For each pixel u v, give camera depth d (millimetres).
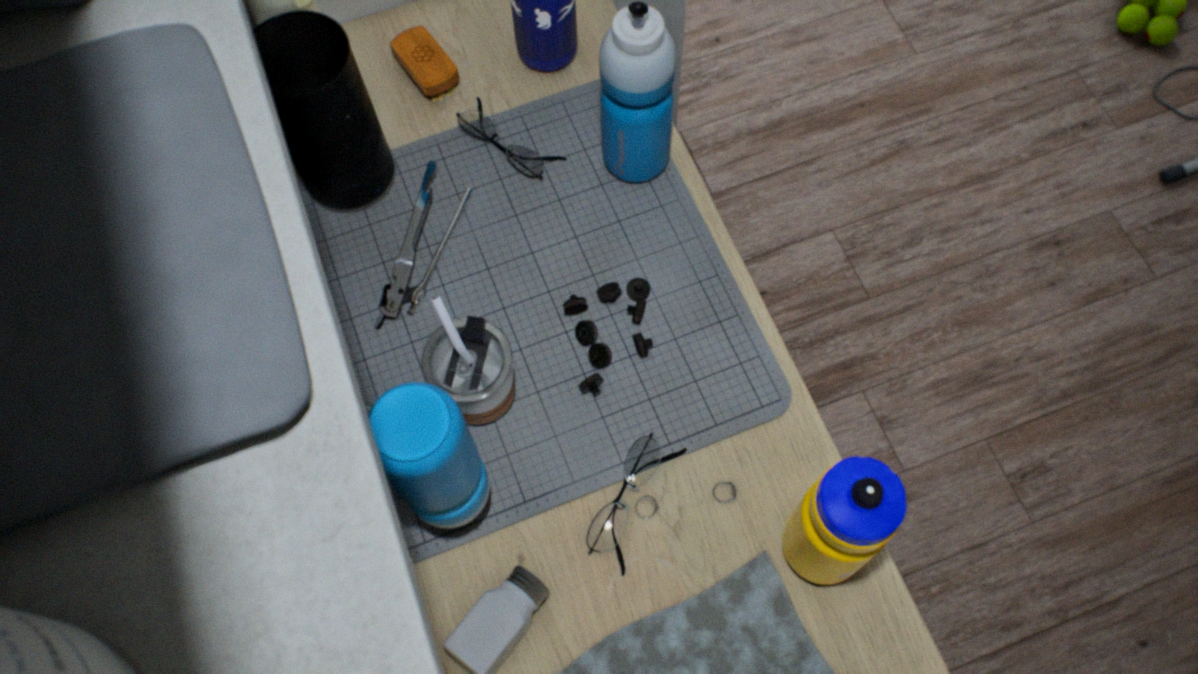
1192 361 1956
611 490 928
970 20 2315
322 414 449
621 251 1029
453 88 1116
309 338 464
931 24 2312
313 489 434
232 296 456
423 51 1096
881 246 2070
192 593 417
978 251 2063
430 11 1169
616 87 911
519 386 969
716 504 921
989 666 1725
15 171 491
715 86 2246
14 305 463
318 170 979
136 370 443
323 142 936
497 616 836
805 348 1977
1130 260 2050
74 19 546
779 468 935
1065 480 1860
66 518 430
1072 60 2264
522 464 936
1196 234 2074
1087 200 2111
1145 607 1763
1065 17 2316
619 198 1056
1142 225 2084
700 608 878
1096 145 2168
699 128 2199
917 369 1956
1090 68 2254
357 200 1035
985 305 2012
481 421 933
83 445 427
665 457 934
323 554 423
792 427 951
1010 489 1854
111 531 428
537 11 1029
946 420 1912
